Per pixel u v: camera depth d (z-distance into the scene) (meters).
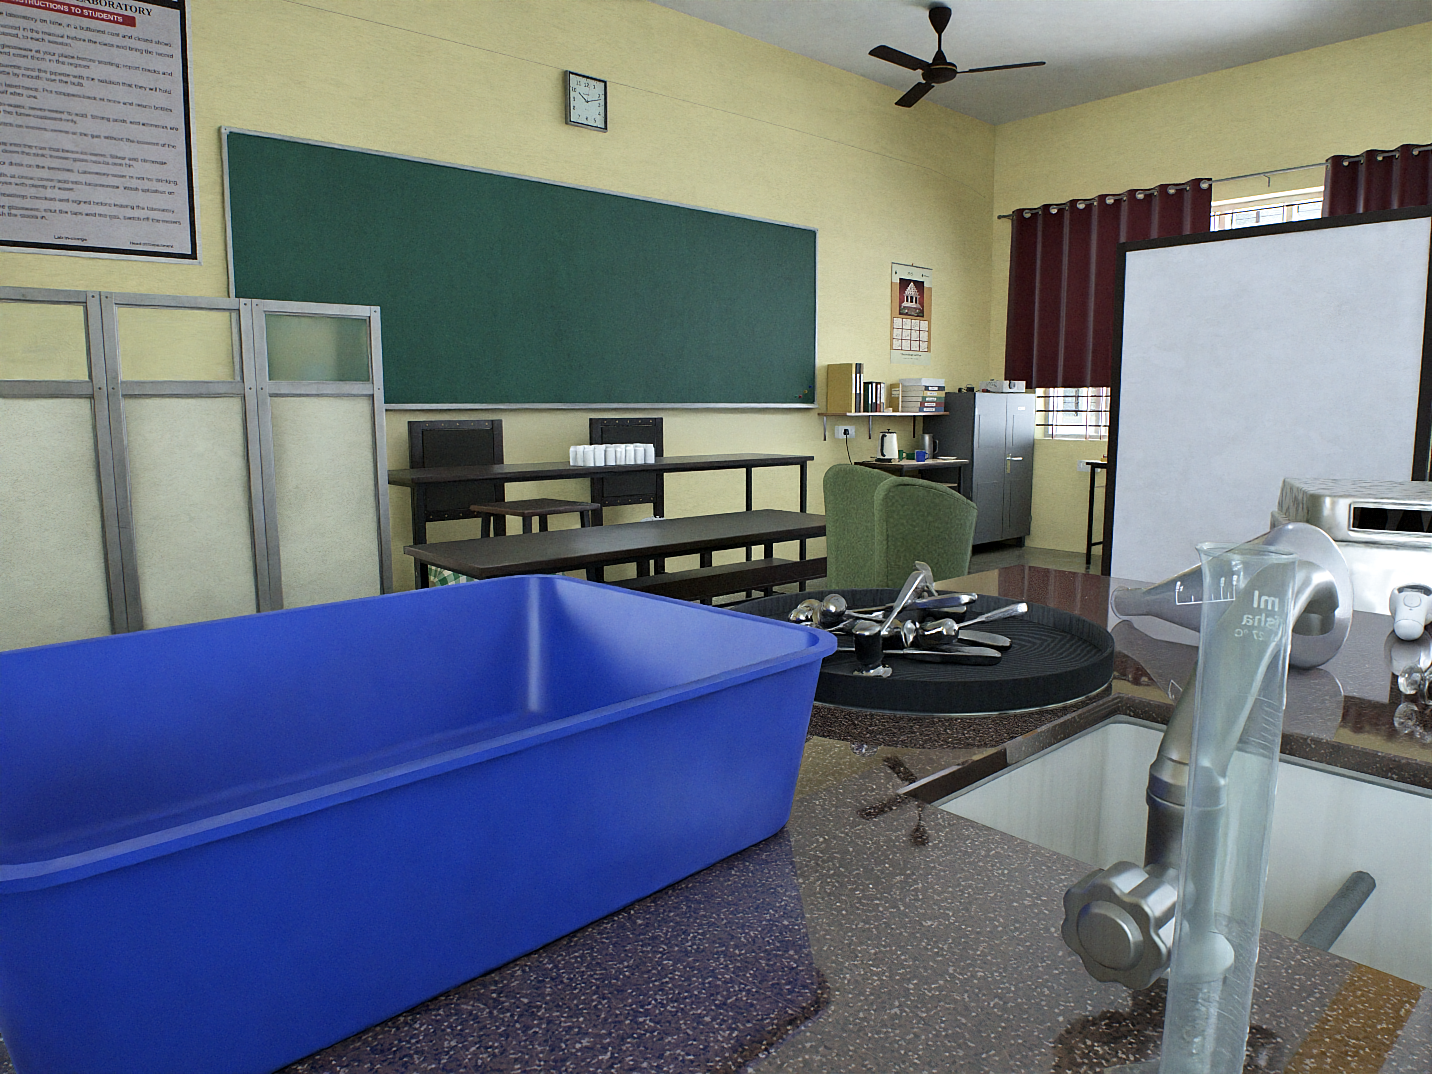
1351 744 0.637
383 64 4.271
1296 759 0.663
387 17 4.257
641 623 0.633
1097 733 0.754
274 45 3.951
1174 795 0.375
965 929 0.417
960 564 2.477
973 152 7.361
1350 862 0.643
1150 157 6.598
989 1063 0.328
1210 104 6.244
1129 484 4.769
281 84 3.989
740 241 5.814
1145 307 4.615
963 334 7.509
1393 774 0.616
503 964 0.388
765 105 5.858
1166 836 0.380
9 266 3.421
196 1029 0.294
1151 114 6.558
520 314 4.864
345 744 0.609
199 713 0.547
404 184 4.384
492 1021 0.354
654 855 0.439
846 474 2.894
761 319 6.000
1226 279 4.306
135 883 0.271
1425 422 3.740
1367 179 5.467
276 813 0.292
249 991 0.305
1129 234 6.648
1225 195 6.237
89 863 0.254
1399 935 0.621
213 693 0.553
